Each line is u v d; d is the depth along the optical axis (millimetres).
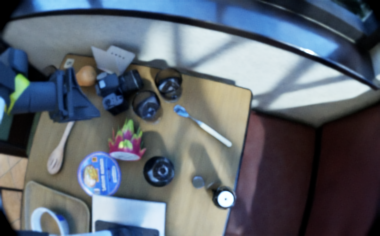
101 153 549
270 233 752
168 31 512
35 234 145
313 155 851
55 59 859
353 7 614
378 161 427
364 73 390
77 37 617
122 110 571
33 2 440
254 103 857
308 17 423
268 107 857
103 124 573
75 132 564
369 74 391
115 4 416
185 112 587
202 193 530
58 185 517
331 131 733
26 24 533
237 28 402
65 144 552
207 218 512
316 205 682
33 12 425
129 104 591
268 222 768
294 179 812
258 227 759
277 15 418
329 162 692
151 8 411
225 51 544
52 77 309
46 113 577
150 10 409
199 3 417
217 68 650
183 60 652
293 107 780
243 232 753
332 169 663
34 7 431
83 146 553
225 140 556
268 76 609
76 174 530
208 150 562
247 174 821
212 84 615
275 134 866
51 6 425
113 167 539
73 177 527
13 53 232
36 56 855
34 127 812
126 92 556
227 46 519
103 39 610
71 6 419
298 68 514
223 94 607
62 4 424
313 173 877
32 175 518
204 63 639
